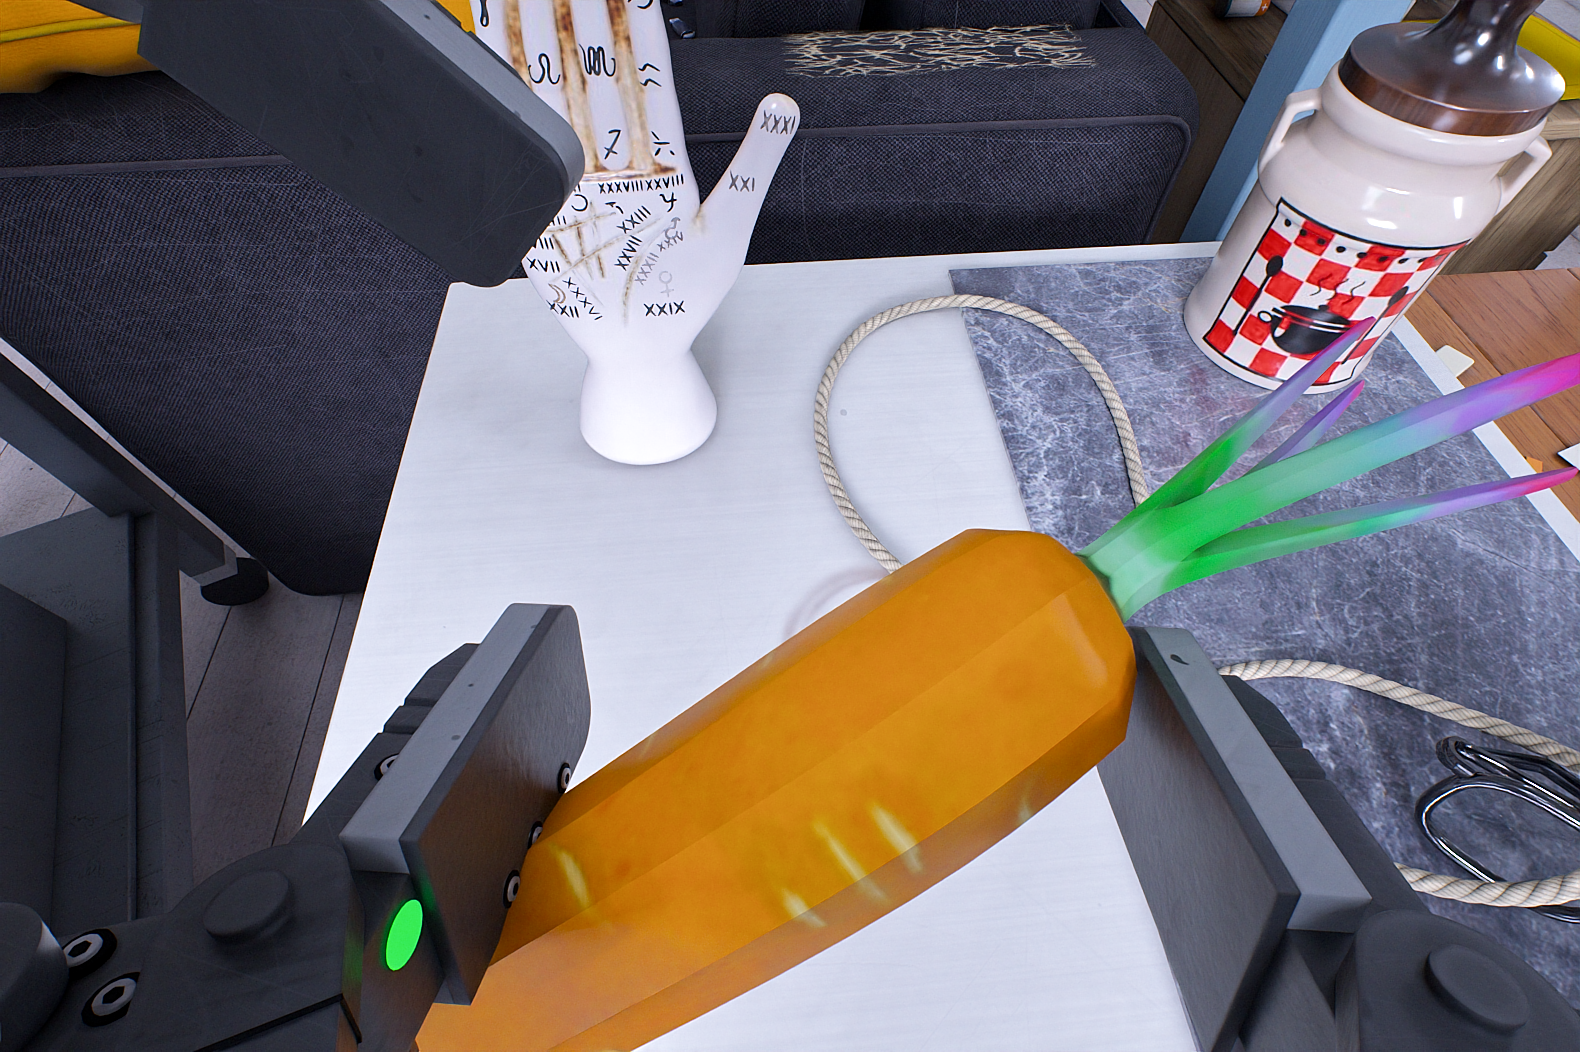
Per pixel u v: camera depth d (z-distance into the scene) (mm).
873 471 358
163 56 71
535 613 88
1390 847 259
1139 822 81
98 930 56
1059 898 252
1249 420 87
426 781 65
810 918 73
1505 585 319
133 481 776
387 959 58
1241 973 60
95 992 53
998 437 370
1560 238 831
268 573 993
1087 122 509
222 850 797
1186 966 69
